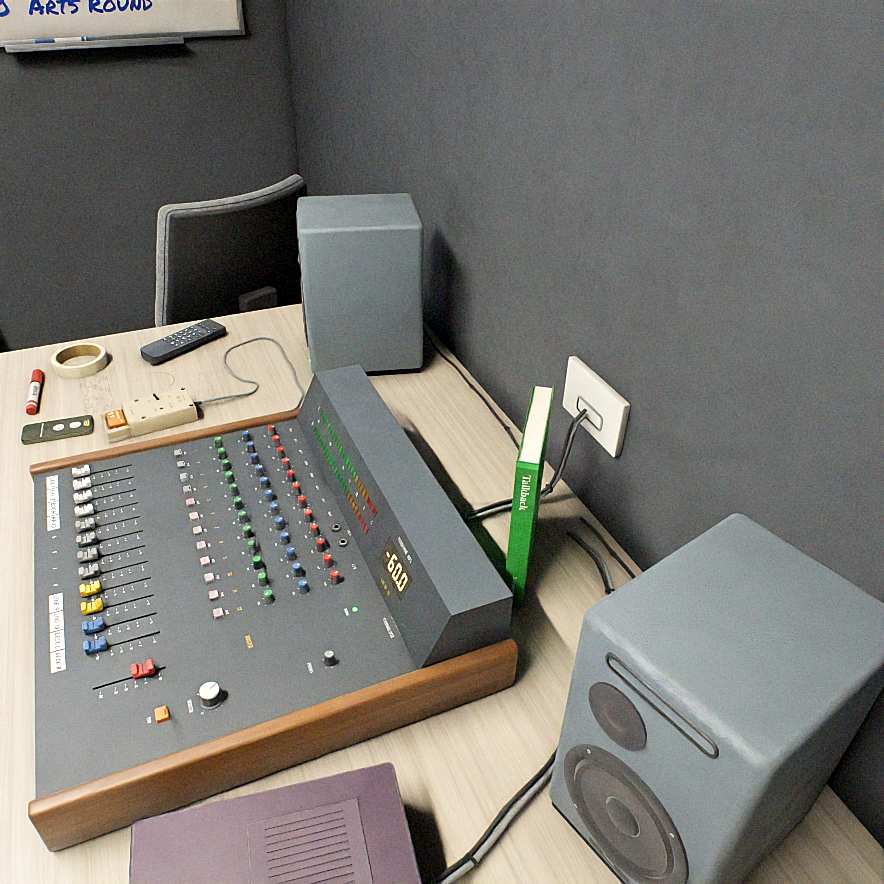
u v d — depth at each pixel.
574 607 0.985
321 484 1.073
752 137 0.719
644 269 0.915
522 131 1.105
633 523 1.063
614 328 1.001
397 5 1.421
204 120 2.239
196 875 0.642
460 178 1.335
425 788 0.784
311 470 1.098
